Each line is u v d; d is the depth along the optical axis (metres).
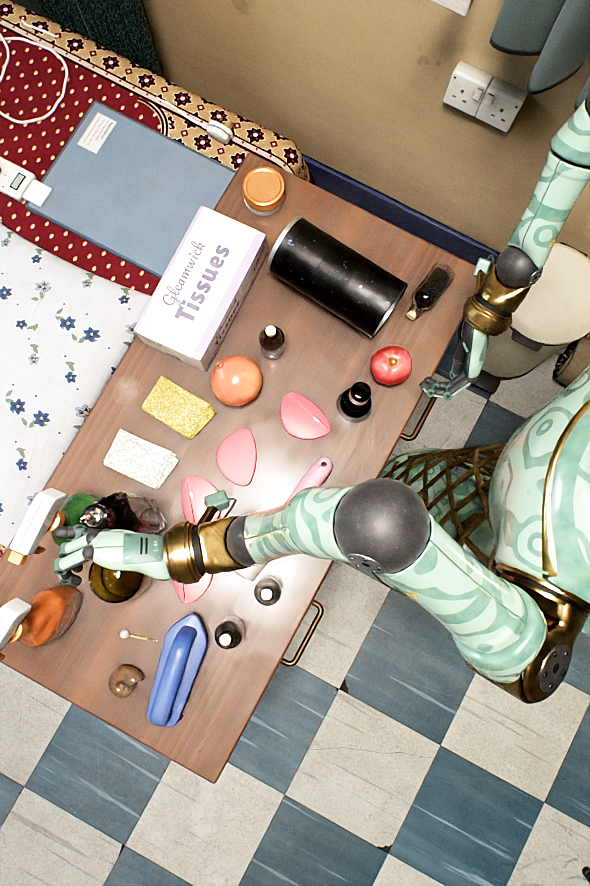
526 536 0.585
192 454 1.005
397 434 1.013
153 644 0.961
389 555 0.452
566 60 0.858
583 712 1.669
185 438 1.009
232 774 1.636
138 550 0.644
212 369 1.026
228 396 0.957
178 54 1.640
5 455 1.219
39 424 1.234
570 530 0.555
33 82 1.461
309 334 1.036
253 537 0.598
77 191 1.409
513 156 1.378
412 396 1.023
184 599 0.963
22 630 0.790
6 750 1.639
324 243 0.957
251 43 1.462
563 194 0.692
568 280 1.436
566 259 1.452
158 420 1.012
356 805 1.629
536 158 1.349
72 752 1.640
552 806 1.634
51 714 1.653
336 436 1.012
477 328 0.817
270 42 1.428
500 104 1.222
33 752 1.639
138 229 1.397
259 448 1.008
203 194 1.410
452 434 1.775
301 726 1.656
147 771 1.635
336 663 1.680
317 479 0.965
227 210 1.067
